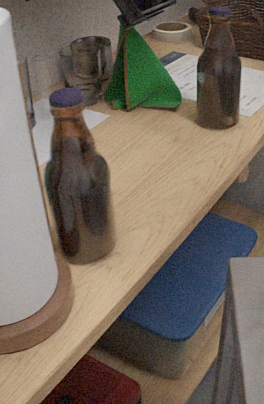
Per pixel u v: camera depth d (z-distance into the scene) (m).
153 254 0.578
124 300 0.535
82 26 1.029
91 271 0.561
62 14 0.964
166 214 0.637
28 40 0.910
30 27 0.902
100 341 1.296
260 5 1.279
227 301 0.587
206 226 1.291
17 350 0.469
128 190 0.683
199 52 1.108
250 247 1.215
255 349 0.470
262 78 0.972
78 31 1.024
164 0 0.769
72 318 0.506
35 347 0.476
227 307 0.587
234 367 0.666
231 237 1.251
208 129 0.810
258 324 0.496
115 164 0.738
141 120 0.846
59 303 0.487
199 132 0.803
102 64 0.940
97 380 0.994
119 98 0.913
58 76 1.019
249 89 0.930
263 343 0.475
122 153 0.762
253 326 0.494
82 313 0.511
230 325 0.597
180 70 1.019
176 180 0.697
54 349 0.473
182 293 1.108
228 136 0.789
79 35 1.031
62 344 0.478
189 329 1.022
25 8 0.873
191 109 0.871
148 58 0.845
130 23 0.736
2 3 0.822
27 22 0.891
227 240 1.243
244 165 0.751
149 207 0.650
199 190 0.675
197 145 0.770
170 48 1.137
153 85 0.863
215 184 0.684
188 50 1.121
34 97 0.953
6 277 0.431
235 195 1.832
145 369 1.216
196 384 1.170
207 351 1.250
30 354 0.469
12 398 0.427
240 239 1.242
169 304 1.084
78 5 0.995
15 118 0.378
